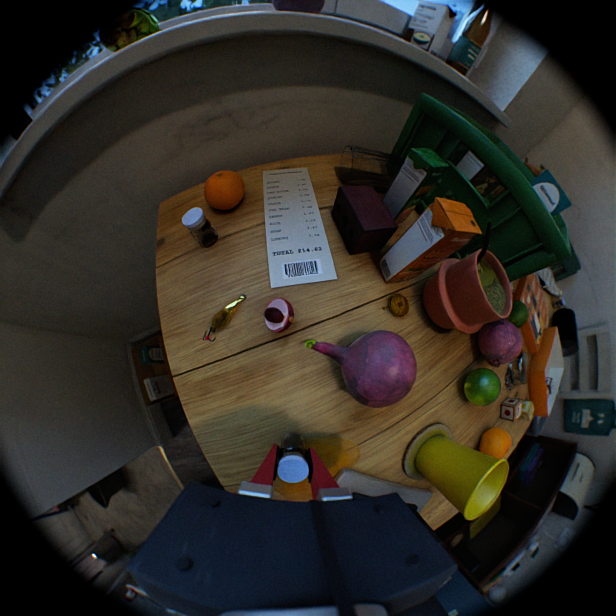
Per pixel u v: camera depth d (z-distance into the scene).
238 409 0.161
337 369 0.180
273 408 0.165
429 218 0.113
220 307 0.183
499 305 0.124
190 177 0.224
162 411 0.726
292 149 0.257
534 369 0.185
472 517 0.055
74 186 0.084
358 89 0.152
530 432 0.321
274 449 0.129
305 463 0.112
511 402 0.167
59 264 0.147
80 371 0.329
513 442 0.167
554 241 0.069
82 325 0.345
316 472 0.102
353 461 0.157
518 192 0.086
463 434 0.170
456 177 0.153
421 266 0.158
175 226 0.202
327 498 0.072
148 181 0.180
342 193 0.175
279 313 0.161
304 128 0.218
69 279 0.193
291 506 0.060
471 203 0.154
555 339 0.200
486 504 0.059
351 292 0.201
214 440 0.149
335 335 0.188
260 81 0.115
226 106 0.136
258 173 0.237
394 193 0.175
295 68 0.107
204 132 0.160
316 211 0.224
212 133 0.168
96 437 0.277
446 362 0.193
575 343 0.160
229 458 0.145
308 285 0.198
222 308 0.178
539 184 0.121
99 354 0.460
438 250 0.123
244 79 0.105
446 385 0.187
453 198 0.265
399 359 0.117
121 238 0.236
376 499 0.065
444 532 0.406
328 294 0.198
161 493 0.561
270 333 0.183
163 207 0.209
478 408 0.181
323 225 0.220
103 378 0.440
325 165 0.255
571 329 0.170
